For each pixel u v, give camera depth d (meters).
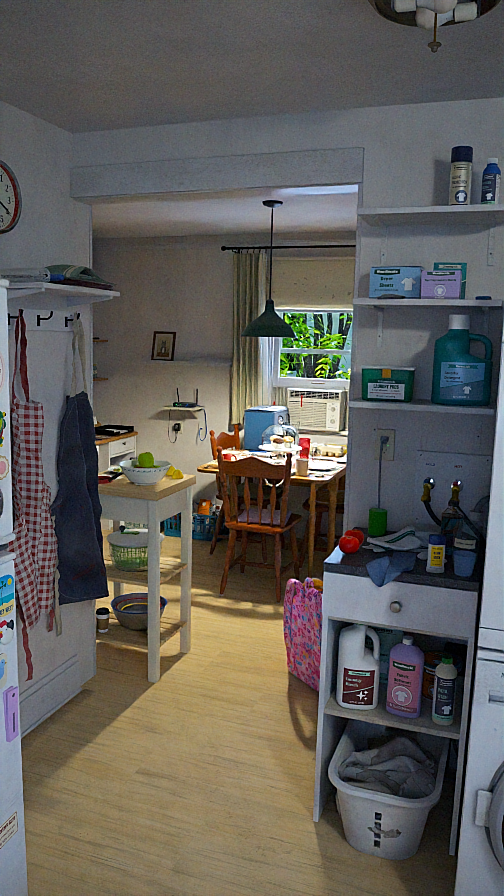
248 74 2.130
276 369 5.587
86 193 2.801
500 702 1.678
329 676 2.293
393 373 2.316
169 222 5.017
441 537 2.061
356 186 2.478
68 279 2.558
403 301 2.219
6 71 2.134
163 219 4.891
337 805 2.244
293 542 4.561
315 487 4.361
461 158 2.196
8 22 1.787
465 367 2.237
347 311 5.222
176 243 5.677
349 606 2.152
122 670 3.346
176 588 4.460
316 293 5.269
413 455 2.517
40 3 1.679
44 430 2.795
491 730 1.680
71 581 2.938
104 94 2.336
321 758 2.279
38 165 2.628
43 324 2.708
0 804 1.407
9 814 1.437
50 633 2.934
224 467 4.252
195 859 2.129
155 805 2.377
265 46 1.917
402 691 2.191
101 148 2.774
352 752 2.251
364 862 2.131
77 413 2.842
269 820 2.316
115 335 6.005
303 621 3.232
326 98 2.329
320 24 1.769
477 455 2.425
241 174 2.573
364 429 2.565
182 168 2.648
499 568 1.612
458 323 2.243
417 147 2.370
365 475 2.587
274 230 5.281
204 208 4.432
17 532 2.462
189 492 3.426
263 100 2.366
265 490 5.097
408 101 2.332
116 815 2.320
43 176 2.661
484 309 2.214
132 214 4.710
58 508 2.884
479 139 2.300
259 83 2.205
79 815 2.313
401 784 2.176
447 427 2.463
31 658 2.822
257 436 5.149
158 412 5.962
